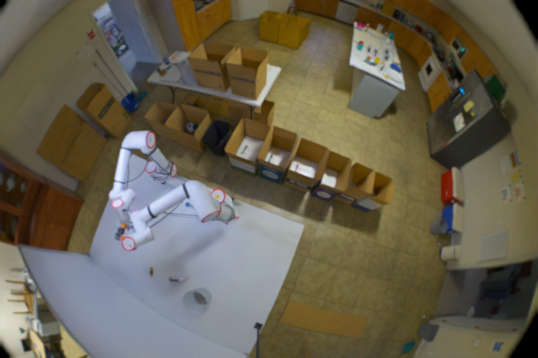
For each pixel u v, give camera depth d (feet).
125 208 3.097
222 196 4.411
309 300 6.390
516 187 2.618
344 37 12.852
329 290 6.510
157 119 8.583
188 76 6.711
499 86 2.844
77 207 7.233
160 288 4.254
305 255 7.064
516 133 2.621
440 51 9.313
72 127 6.552
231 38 12.320
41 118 4.502
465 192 6.658
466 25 4.817
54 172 6.199
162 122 9.059
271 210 7.729
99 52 6.272
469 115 4.985
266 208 7.759
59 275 2.352
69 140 6.588
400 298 6.055
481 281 5.268
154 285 4.273
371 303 6.140
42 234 4.779
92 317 2.088
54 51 3.584
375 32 8.603
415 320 5.452
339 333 5.719
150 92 10.334
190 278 4.406
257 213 5.046
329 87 10.239
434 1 6.644
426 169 8.363
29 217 4.544
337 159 6.965
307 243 7.234
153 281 4.314
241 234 4.850
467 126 5.200
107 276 4.117
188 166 8.437
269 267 4.542
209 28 11.675
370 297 6.251
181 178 5.335
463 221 6.232
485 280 5.177
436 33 9.624
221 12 11.708
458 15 5.290
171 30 9.303
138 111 9.787
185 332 3.663
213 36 12.566
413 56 12.400
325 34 12.829
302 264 6.938
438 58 8.463
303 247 7.181
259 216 5.018
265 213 5.045
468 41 4.830
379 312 5.930
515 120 2.580
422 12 8.347
